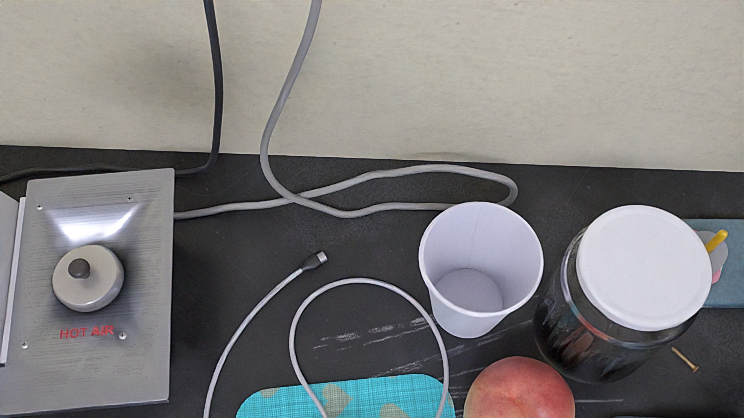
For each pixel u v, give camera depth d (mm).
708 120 615
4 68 596
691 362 614
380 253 659
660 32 519
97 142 698
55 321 541
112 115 653
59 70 595
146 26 540
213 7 478
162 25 538
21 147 709
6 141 704
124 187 587
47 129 680
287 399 603
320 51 557
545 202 678
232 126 660
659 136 641
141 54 571
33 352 531
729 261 634
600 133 641
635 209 498
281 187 634
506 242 584
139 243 566
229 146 692
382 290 644
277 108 542
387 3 506
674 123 622
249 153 703
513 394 535
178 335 629
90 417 601
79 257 549
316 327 631
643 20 509
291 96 613
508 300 612
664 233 491
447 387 602
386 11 513
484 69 567
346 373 614
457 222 573
